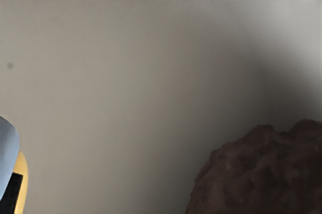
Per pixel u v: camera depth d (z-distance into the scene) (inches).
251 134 5.24
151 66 6.16
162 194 6.46
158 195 6.47
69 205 6.53
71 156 6.40
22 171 3.11
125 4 6.03
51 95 6.27
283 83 6.16
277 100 6.20
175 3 6.02
